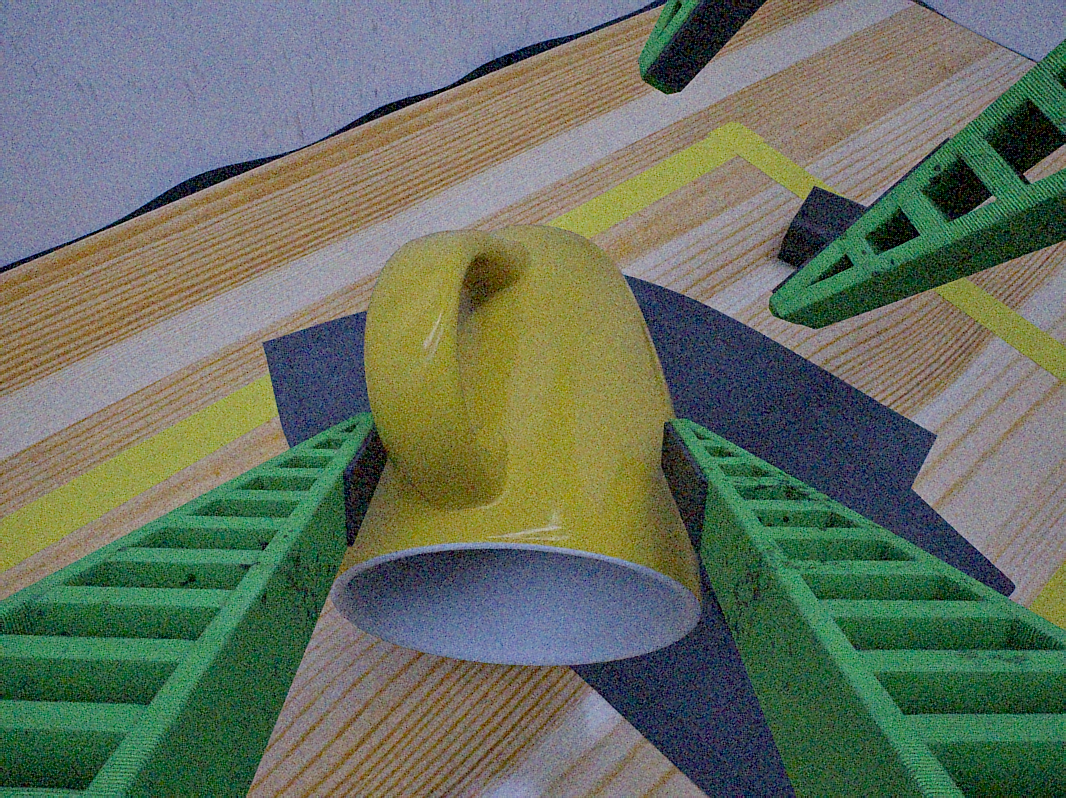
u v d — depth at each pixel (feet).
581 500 0.476
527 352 0.546
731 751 0.892
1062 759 0.207
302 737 0.884
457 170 1.527
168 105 1.351
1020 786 0.210
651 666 0.947
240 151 1.494
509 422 0.505
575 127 1.633
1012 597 1.027
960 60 1.884
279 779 0.856
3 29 1.077
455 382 0.399
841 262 0.373
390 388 0.399
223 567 0.295
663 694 0.928
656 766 0.882
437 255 0.431
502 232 0.683
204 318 1.263
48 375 1.179
